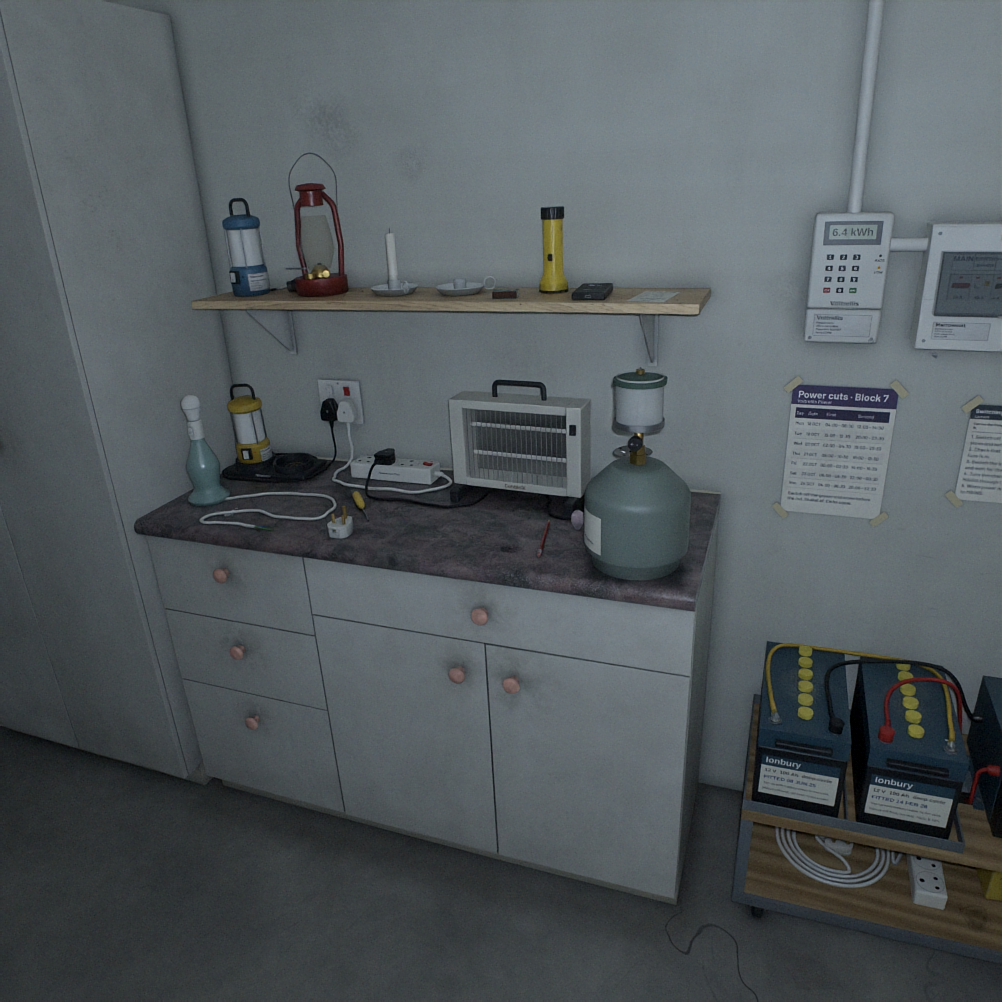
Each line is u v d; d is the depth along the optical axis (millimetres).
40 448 1825
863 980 1589
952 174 1412
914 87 1381
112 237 1733
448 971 1660
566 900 1815
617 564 1423
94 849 2013
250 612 1827
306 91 1779
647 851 1684
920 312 1448
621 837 1694
